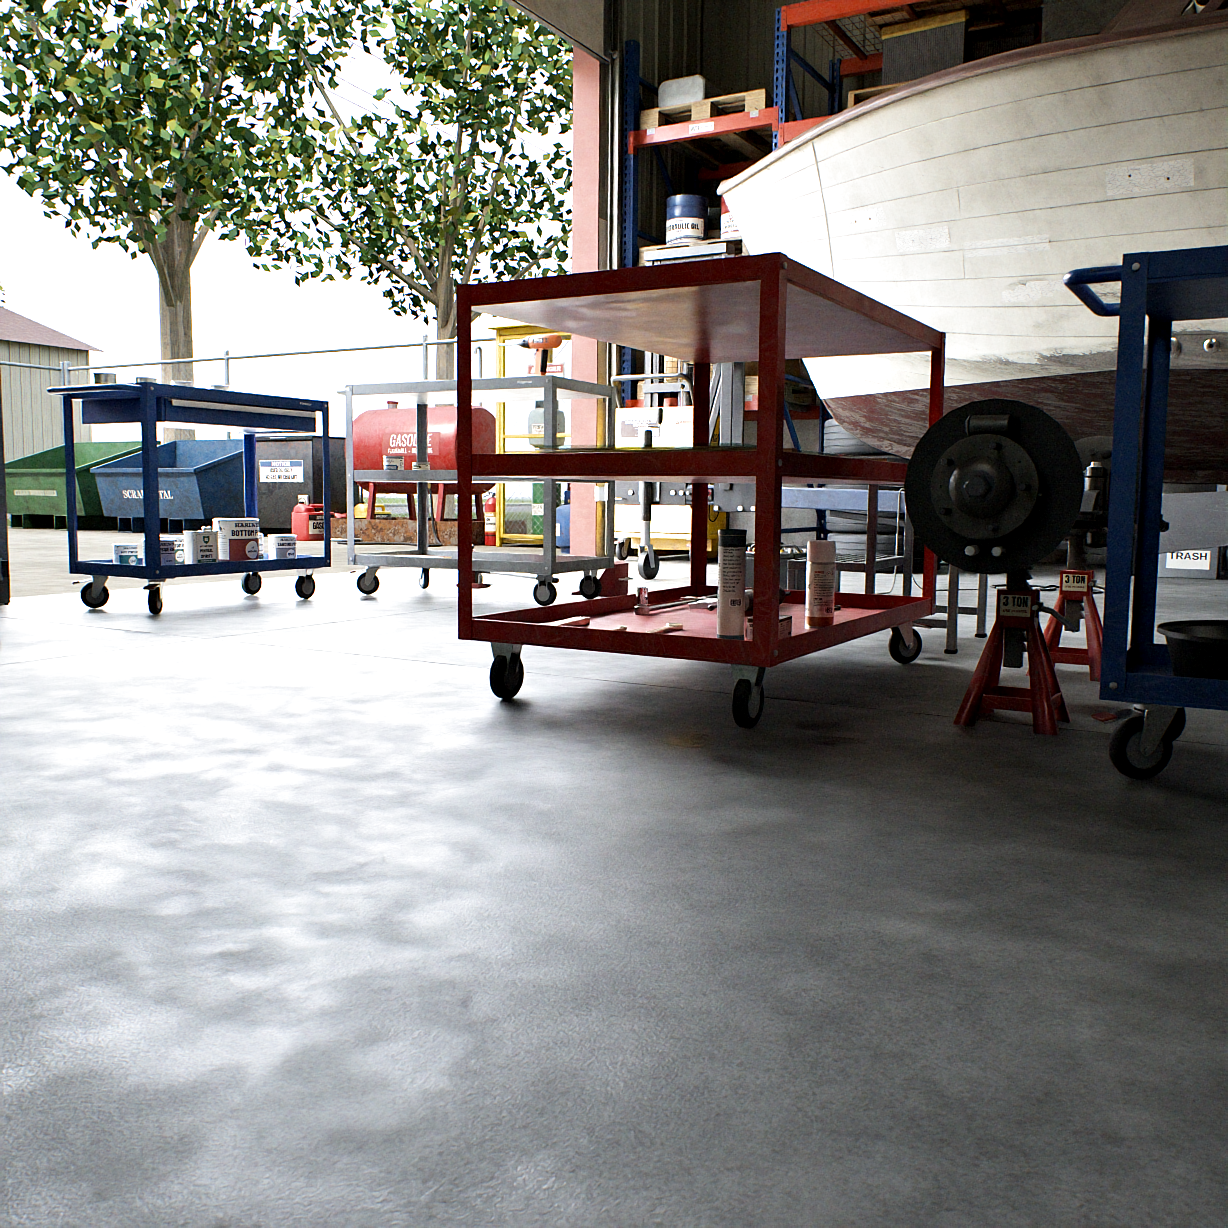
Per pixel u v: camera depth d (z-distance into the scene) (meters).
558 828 1.503
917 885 1.297
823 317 2.427
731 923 1.176
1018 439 1.929
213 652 3.101
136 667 2.826
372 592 4.865
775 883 1.299
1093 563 7.778
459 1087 0.847
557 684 2.637
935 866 1.364
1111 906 1.237
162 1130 0.786
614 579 4.883
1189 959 1.097
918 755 1.950
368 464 9.967
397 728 2.129
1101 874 1.342
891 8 7.278
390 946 1.108
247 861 1.357
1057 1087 0.856
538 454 2.277
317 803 1.612
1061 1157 0.765
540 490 9.330
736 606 2.242
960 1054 0.905
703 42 8.912
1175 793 1.716
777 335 2.001
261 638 3.405
